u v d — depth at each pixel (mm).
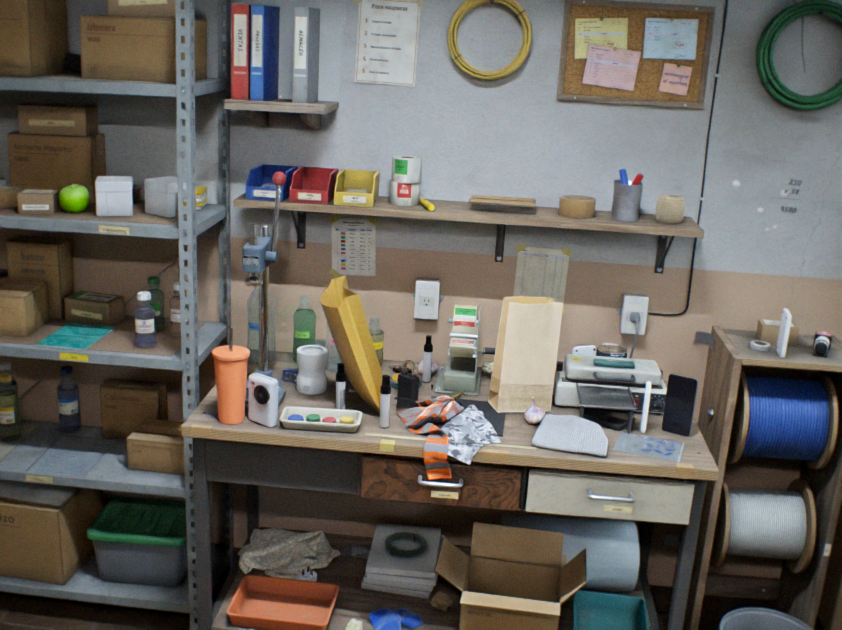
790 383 2596
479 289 2788
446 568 2527
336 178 2679
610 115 2613
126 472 2716
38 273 2779
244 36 2446
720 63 2547
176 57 2301
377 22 2595
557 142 2647
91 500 2946
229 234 2781
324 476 2372
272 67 2567
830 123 2565
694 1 2508
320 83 2659
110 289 2892
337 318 2307
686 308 2743
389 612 2594
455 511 3002
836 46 2507
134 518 2875
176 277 2861
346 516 3042
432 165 2697
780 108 2566
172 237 2437
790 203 2637
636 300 2715
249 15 2436
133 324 2801
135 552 2790
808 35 2506
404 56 2614
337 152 2710
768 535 2642
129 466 2731
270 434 2308
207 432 2322
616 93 2587
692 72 2553
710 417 2651
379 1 2579
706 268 2710
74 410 2935
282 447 2360
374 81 2639
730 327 2753
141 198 2800
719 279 2716
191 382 2545
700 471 2236
